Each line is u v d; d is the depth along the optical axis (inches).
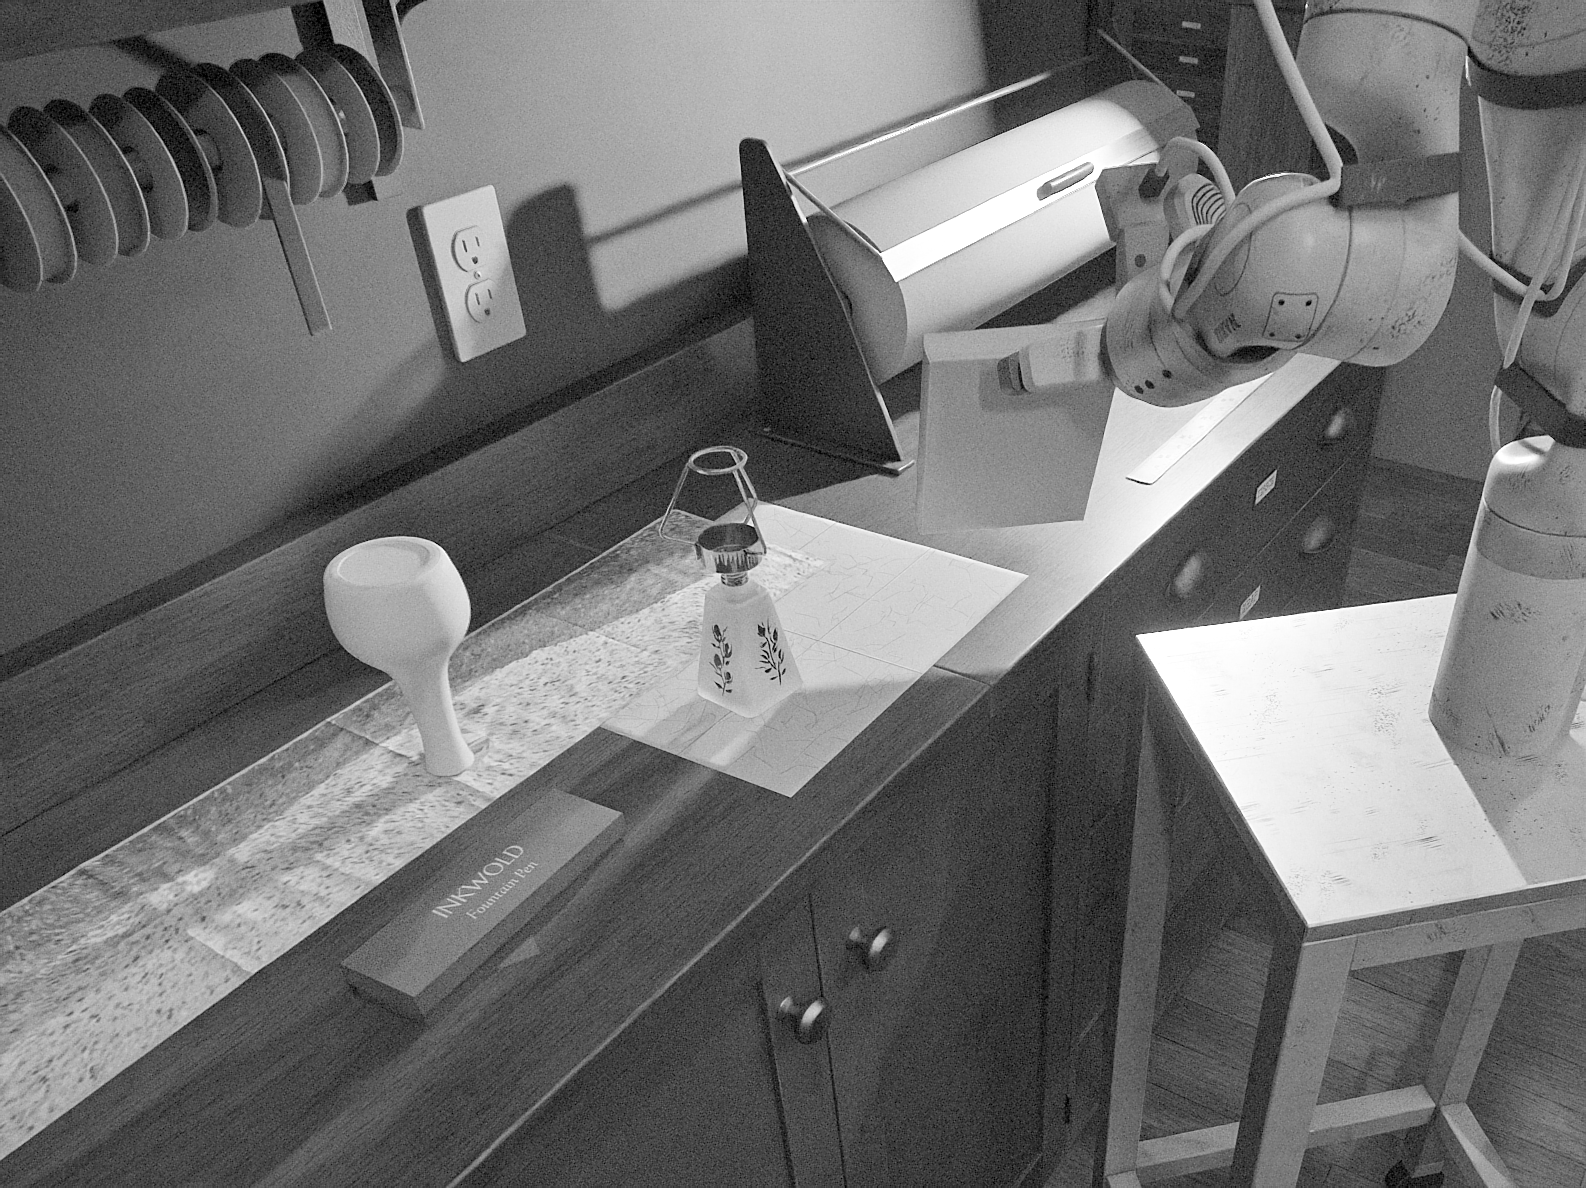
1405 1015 77.54
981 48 59.55
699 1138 35.62
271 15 33.75
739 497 47.55
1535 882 34.31
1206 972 79.93
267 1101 27.55
